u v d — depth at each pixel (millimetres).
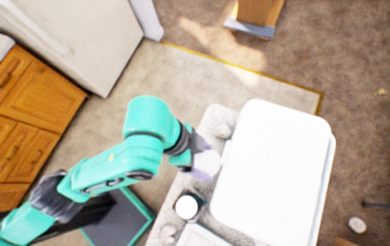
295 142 536
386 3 2001
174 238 757
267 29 1890
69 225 1094
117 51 1814
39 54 1431
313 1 2100
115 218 1430
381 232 1444
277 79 1875
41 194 401
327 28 1987
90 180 339
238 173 528
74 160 1851
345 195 1538
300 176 510
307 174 509
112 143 1861
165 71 2032
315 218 579
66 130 1952
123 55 1911
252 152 540
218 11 2194
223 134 816
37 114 1527
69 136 1929
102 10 1497
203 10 2218
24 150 1531
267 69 1920
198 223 763
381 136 1636
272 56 1959
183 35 2148
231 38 2074
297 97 1805
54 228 982
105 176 306
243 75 1927
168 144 340
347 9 2026
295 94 1815
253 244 724
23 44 1358
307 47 1949
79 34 1394
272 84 1868
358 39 1919
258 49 2000
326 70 1856
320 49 1928
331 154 617
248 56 1984
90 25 1449
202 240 706
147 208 1557
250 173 524
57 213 417
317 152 522
